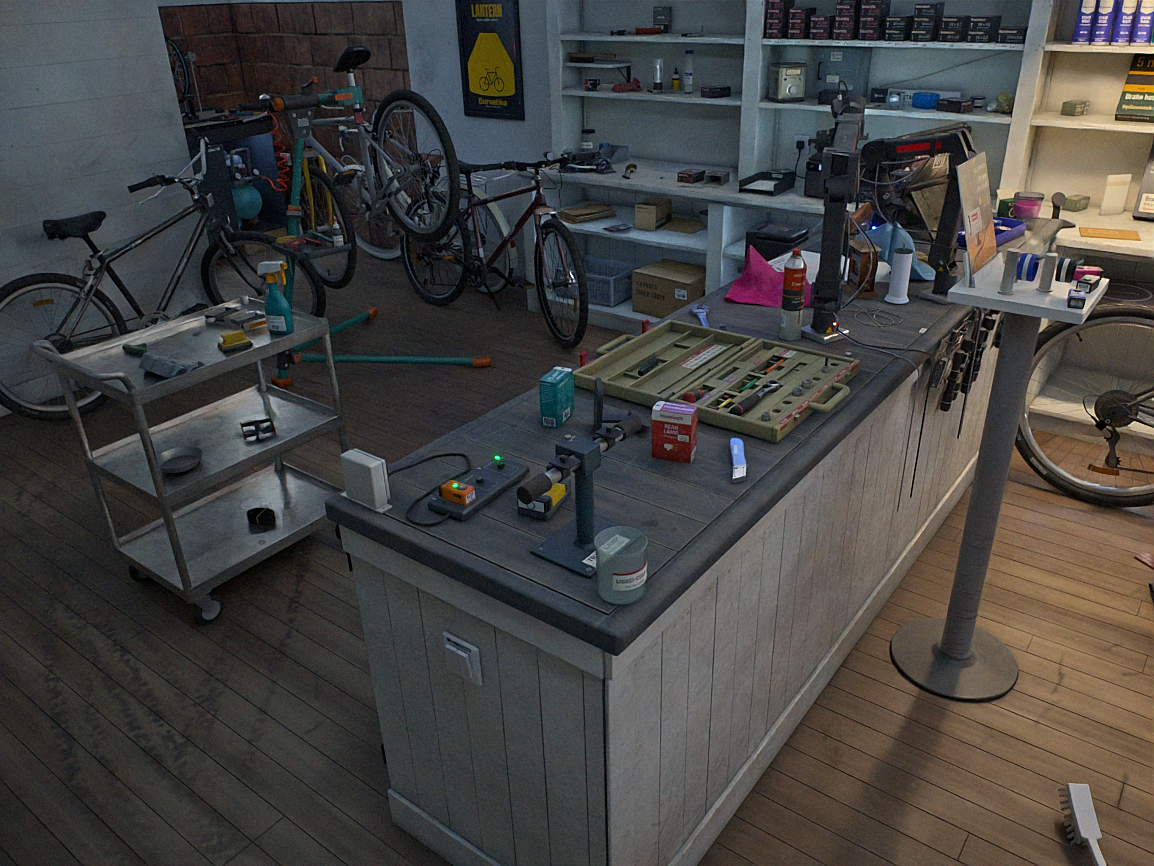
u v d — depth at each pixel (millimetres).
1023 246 3097
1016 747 2262
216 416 3020
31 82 3937
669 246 4524
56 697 2517
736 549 1690
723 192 4245
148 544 2920
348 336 4990
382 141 4156
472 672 1650
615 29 4863
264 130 6376
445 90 5661
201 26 6491
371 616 1822
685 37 4356
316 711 2443
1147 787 2141
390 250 6250
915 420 2558
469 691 1700
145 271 4562
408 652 1785
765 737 2177
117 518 3356
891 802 2125
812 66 4303
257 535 2950
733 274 4576
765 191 4145
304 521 3018
